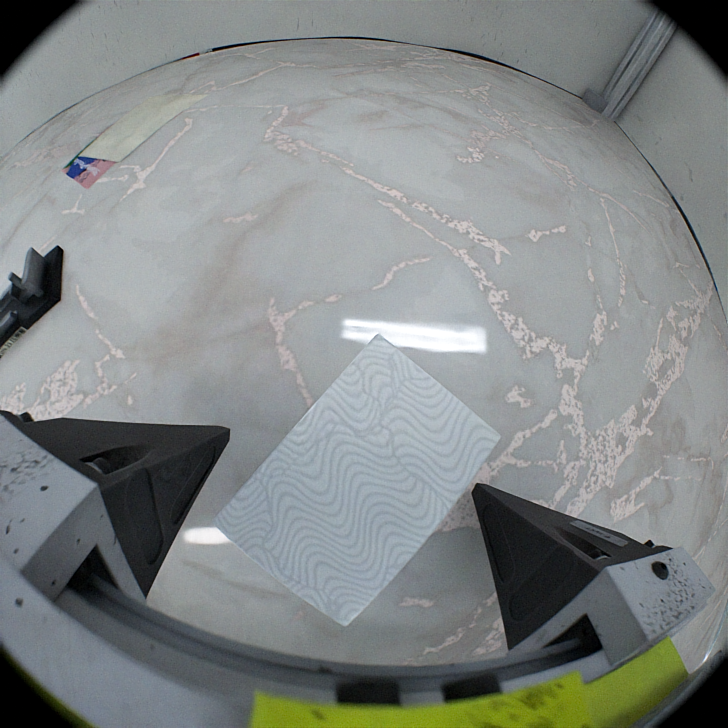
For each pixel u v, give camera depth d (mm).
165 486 55
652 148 215
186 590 86
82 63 134
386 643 88
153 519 51
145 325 114
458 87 199
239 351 115
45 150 158
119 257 123
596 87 236
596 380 126
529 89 228
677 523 107
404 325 124
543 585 53
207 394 109
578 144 197
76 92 176
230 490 101
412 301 127
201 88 177
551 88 248
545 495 109
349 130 159
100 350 109
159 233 128
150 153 147
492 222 145
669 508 109
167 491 56
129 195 135
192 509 97
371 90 180
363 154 152
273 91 174
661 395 128
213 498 99
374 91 180
